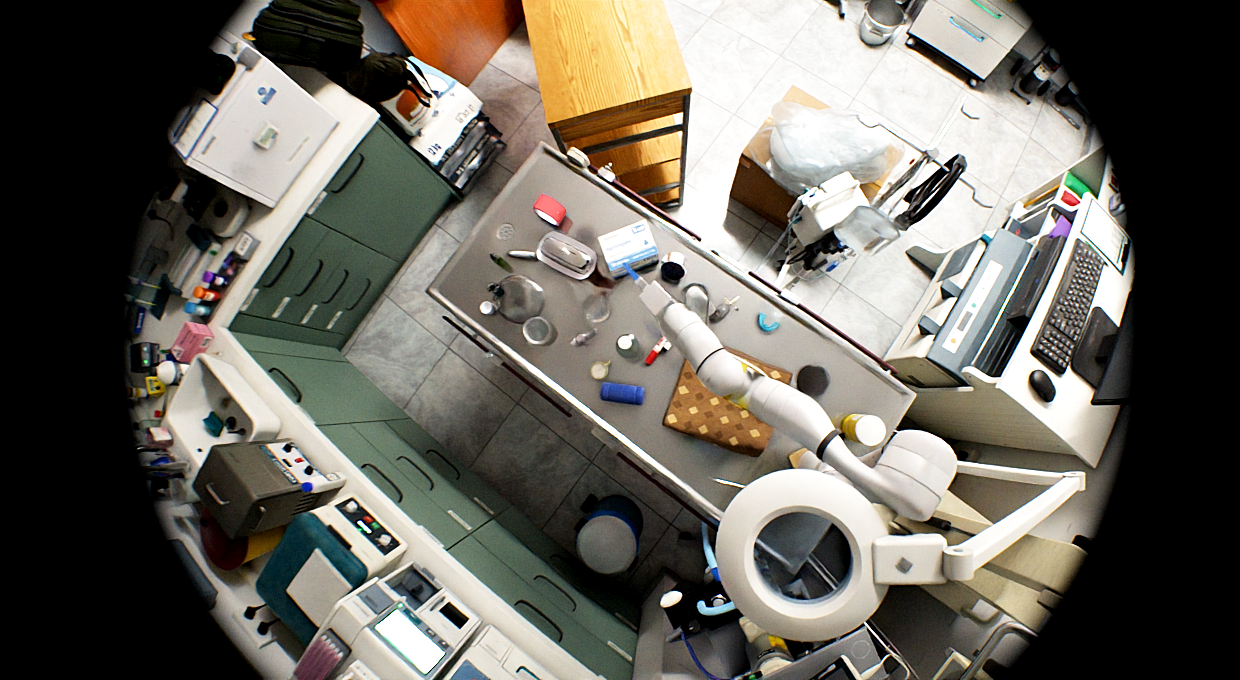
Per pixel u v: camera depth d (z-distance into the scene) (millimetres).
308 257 1810
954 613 1345
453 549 1483
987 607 1231
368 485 1439
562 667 1289
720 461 1262
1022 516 584
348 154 1658
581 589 1807
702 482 1258
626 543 1811
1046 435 1268
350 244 1979
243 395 1395
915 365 1637
